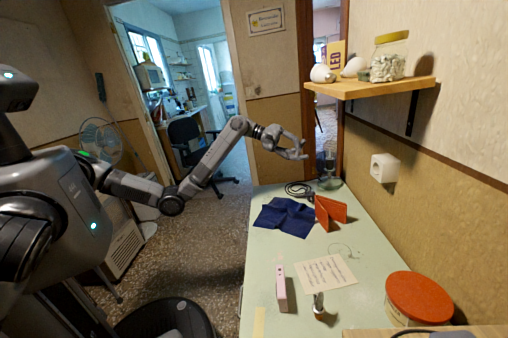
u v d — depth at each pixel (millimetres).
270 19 1722
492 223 326
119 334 985
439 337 233
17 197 384
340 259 590
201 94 4678
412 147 490
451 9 351
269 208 848
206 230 1993
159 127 2617
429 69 413
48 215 395
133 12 2805
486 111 315
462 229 381
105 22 1795
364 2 626
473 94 331
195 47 4258
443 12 367
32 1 1544
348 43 772
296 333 443
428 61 413
